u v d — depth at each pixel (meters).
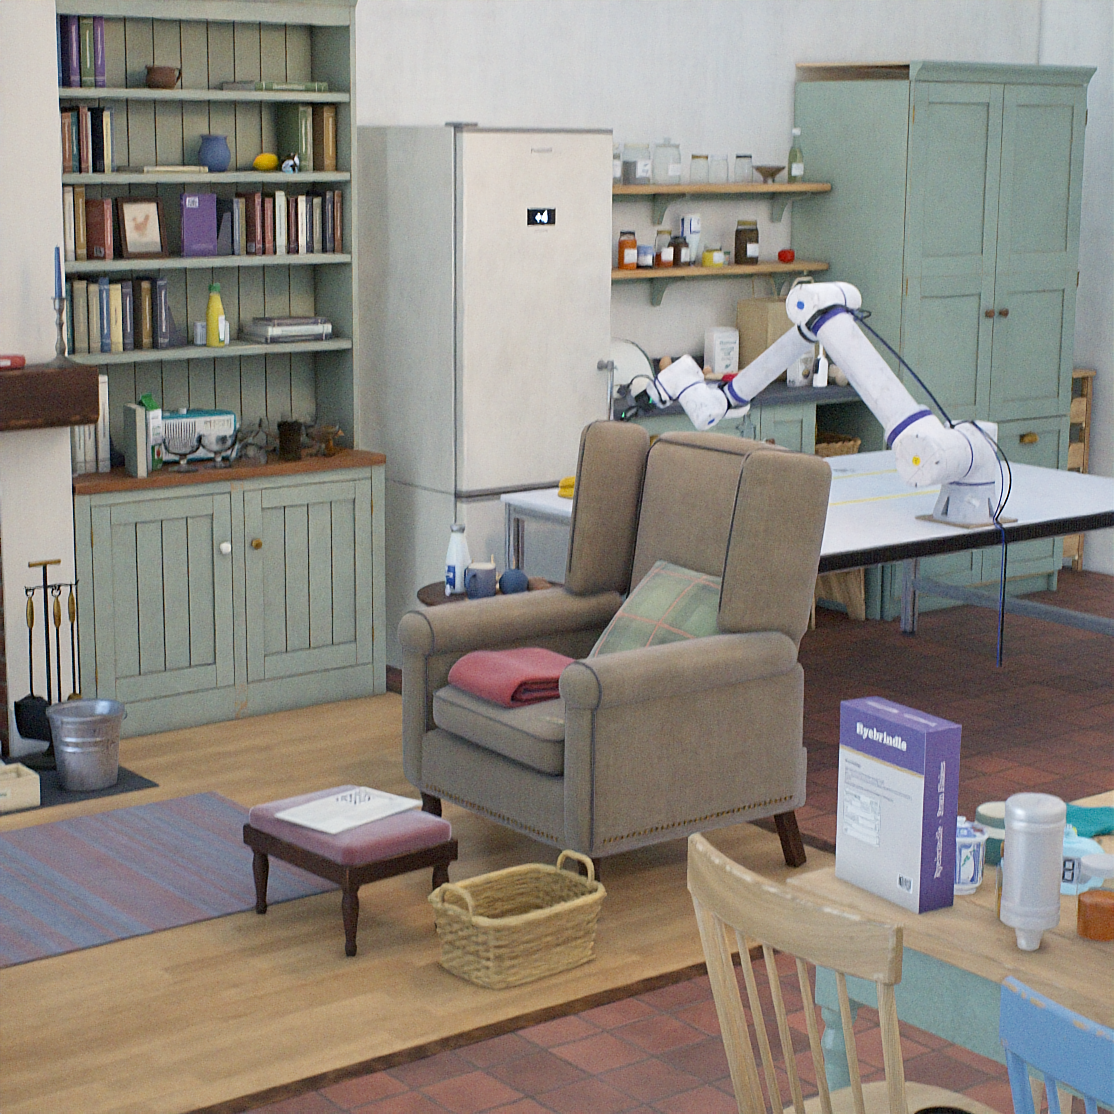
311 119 7.109
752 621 5.413
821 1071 2.864
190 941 5.101
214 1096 4.289
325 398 7.406
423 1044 4.533
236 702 7.001
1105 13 9.130
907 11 8.908
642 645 5.564
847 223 8.449
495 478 7.170
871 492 7.150
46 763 6.440
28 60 6.249
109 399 6.991
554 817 5.240
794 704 5.475
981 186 8.419
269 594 7.022
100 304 6.728
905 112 8.151
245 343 7.096
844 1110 3.198
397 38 7.468
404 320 7.267
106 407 6.753
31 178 6.310
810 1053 4.513
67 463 6.517
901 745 3.156
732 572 5.382
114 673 6.720
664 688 5.184
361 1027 4.623
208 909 5.295
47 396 6.251
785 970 4.957
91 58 6.576
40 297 6.383
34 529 6.486
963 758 6.646
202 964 4.962
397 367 7.331
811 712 7.155
